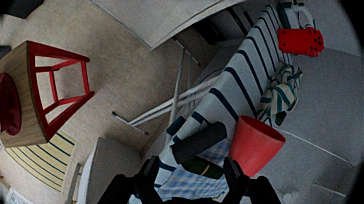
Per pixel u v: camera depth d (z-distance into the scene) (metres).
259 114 0.259
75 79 0.731
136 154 1.077
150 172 0.106
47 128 0.223
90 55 0.732
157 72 1.000
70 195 0.530
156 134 1.105
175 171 0.198
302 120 0.313
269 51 0.221
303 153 0.253
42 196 0.680
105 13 0.611
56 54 0.281
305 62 0.371
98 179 0.505
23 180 0.484
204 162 0.184
